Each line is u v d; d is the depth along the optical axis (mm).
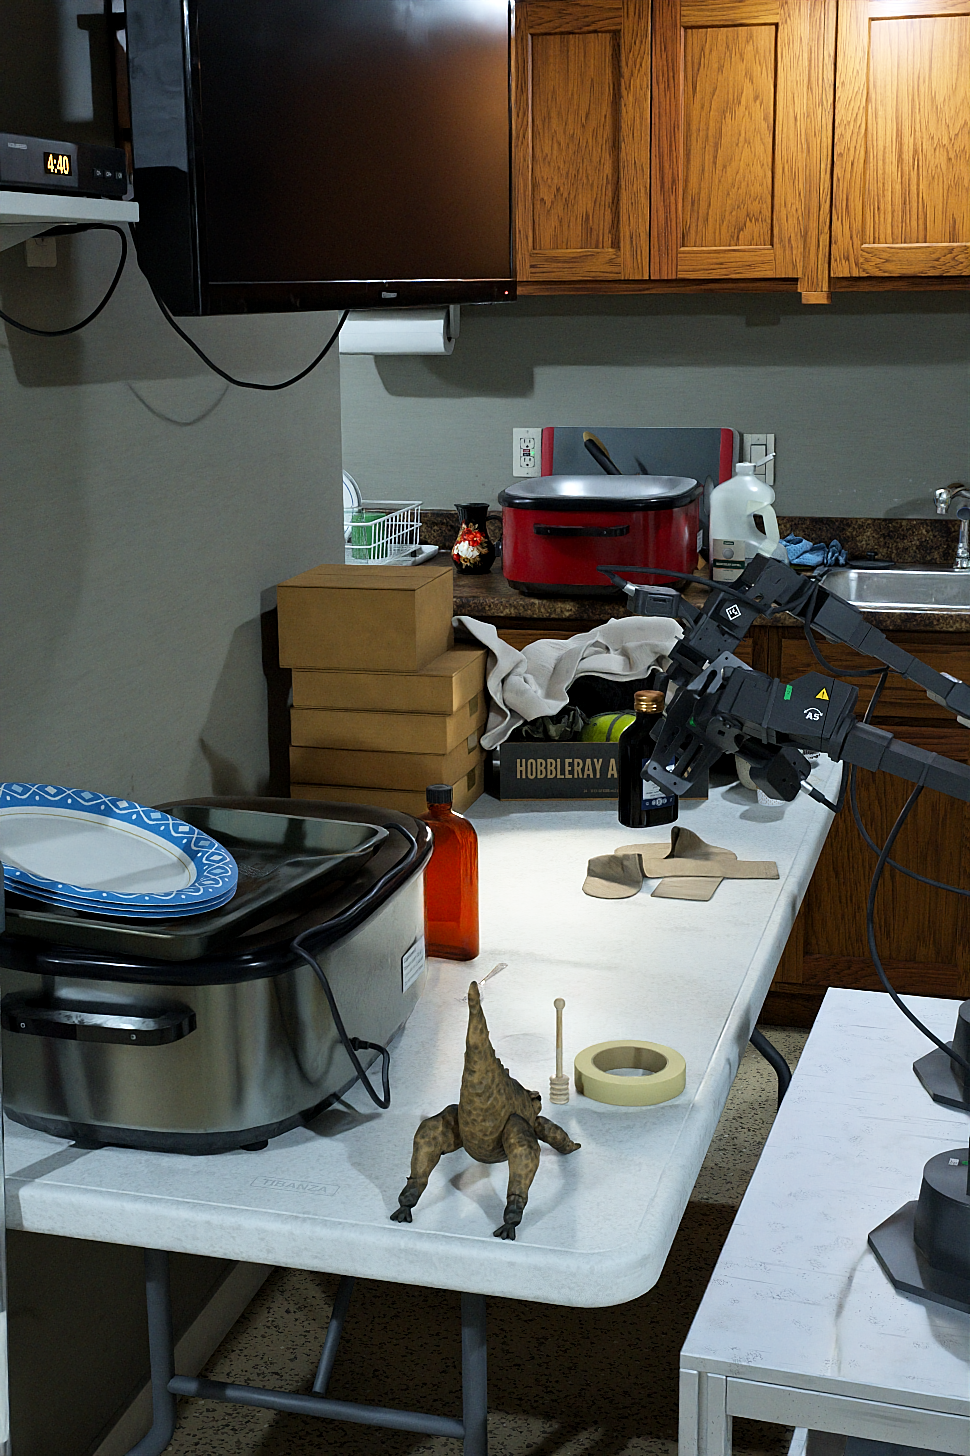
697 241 3906
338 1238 1656
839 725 1694
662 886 2572
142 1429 2571
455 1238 1639
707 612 1952
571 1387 2715
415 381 4449
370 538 4210
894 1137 2017
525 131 3934
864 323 4164
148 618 2500
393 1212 1686
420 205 2408
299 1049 1789
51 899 1763
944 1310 1679
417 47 2364
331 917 1823
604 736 3029
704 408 4294
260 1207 1698
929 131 3738
